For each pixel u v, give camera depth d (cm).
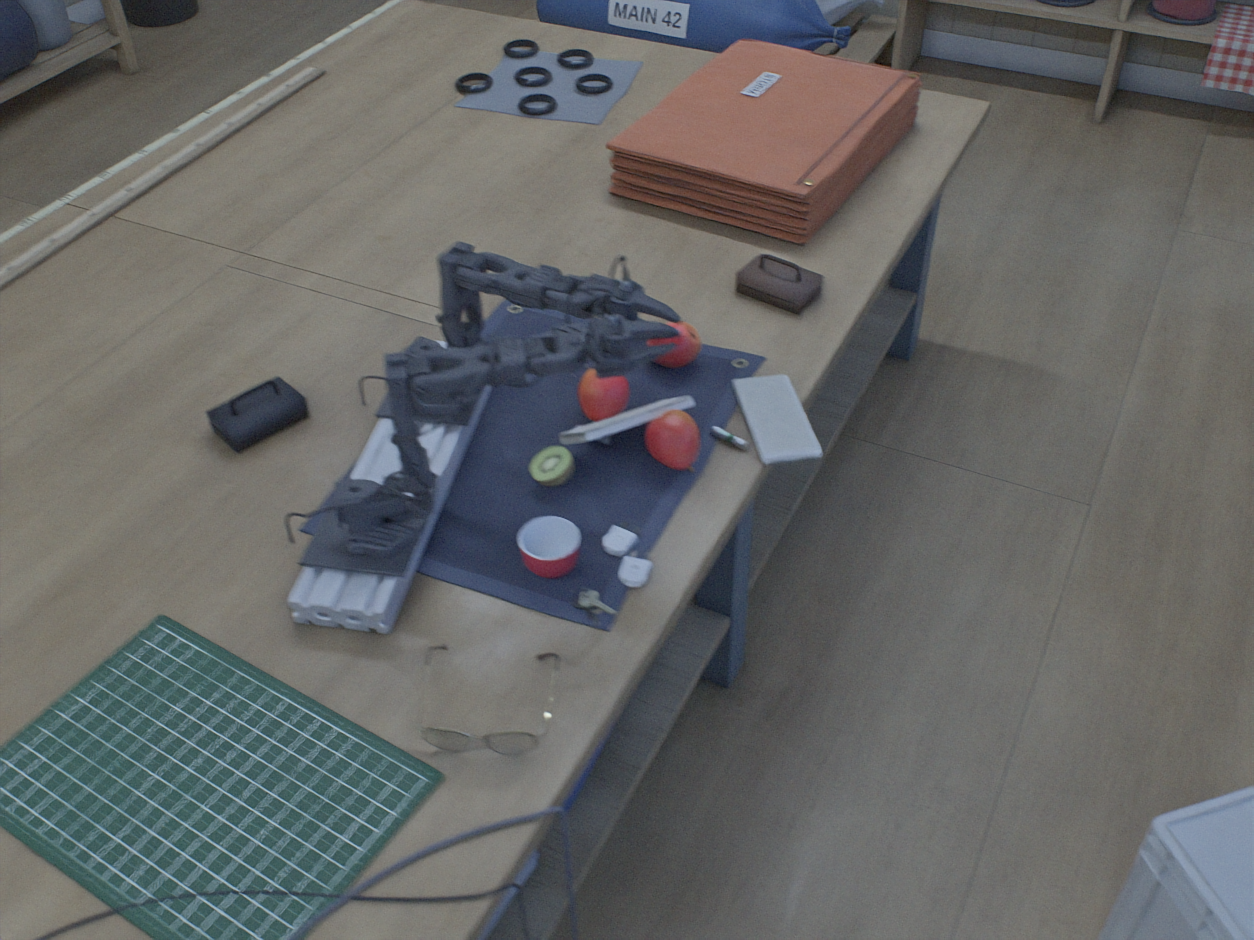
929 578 237.6
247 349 193.6
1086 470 260.1
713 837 196.2
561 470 164.3
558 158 239.5
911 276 276.2
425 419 171.6
